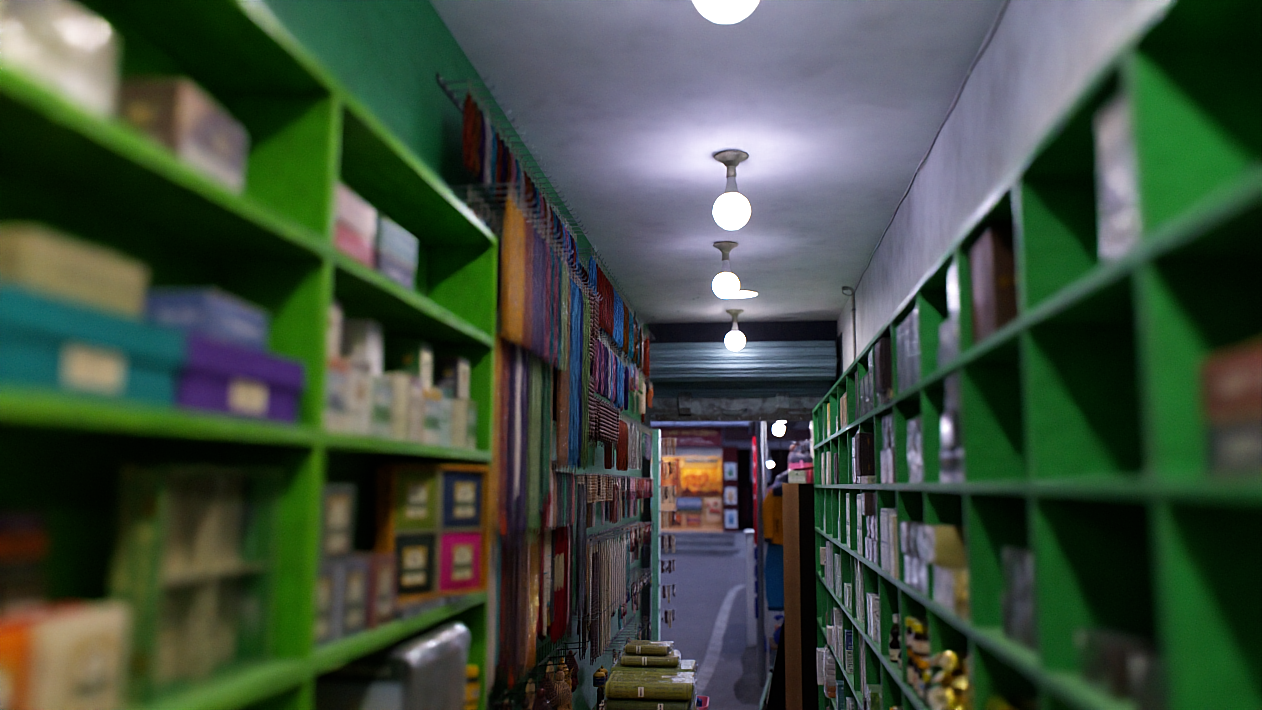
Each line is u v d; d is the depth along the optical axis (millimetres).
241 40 1275
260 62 1341
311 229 1412
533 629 3026
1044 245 1464
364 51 1989
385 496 1854
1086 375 1432
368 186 1896
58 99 857
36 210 1060
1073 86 1898
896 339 2748
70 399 866
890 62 2743
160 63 1287
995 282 1707
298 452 1369
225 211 1178
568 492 3447
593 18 2493
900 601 2692
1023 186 1480
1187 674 956
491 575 2582
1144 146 1029
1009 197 1591
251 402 1202
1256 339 989
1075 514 1408
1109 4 1707
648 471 6970
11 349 813
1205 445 944
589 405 3762
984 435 1867
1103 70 1116
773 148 3446
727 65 2768
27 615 922
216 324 1146
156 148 996
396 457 2128
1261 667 948
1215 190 1014
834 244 4810
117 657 964
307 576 1343
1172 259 1010
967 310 1902
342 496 1514
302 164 1428
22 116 876
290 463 1368
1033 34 2158
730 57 2716
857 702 3905
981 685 1807
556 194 3974
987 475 1856
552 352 2885
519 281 2479
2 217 1012
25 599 964
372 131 1590
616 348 4820
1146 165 1026
